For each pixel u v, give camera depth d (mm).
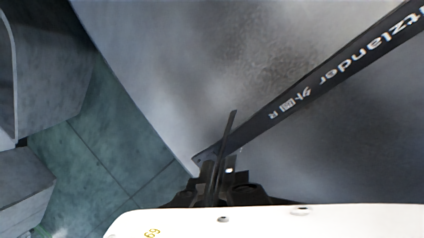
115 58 194
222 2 146
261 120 148
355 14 128
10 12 580
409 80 131
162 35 167
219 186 108
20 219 1673
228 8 145
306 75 138
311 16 133
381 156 147
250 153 172
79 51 783
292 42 139
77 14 198
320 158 157
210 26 152
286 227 62
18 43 585
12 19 573
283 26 138
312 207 68
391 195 155
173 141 199
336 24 131
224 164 120
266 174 175
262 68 148
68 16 782
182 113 183
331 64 127
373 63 132
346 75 127
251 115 161
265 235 61
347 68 126
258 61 148
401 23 117
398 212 60
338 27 131
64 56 736
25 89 694
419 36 125
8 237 1870
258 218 69
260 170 175
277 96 149
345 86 138
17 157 1492
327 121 147
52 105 859
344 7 129
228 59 154
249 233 63
